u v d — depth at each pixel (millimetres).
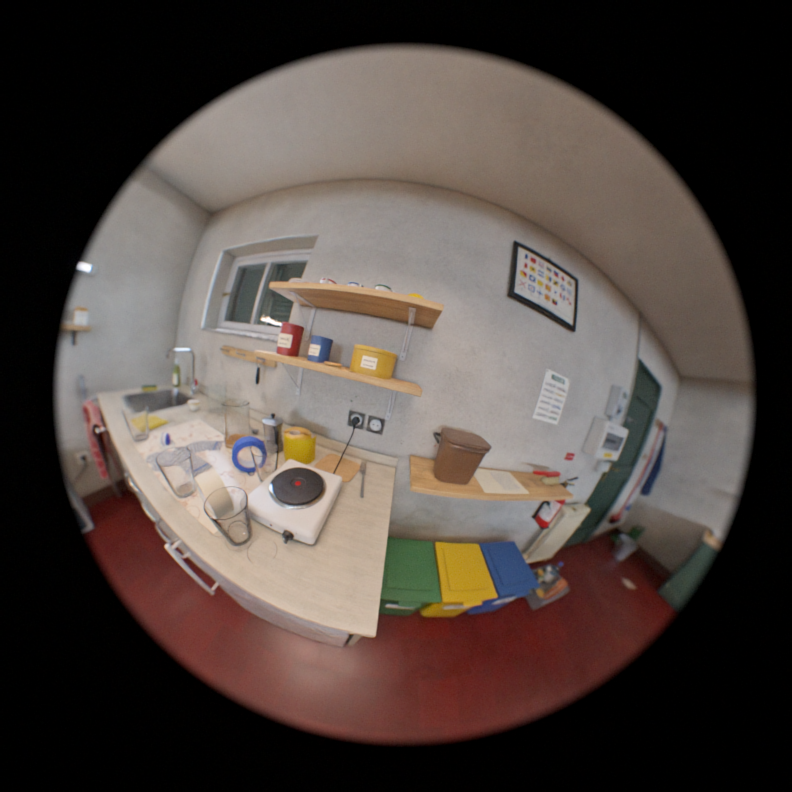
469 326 603
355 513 396
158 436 245
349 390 656
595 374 610
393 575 495
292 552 224
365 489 509
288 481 345
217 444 398
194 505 182
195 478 178
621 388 545
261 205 472
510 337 604
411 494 735
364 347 455
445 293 583
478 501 741
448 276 570
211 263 531
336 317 608
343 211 511
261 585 133
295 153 261
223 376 659
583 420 656
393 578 481
